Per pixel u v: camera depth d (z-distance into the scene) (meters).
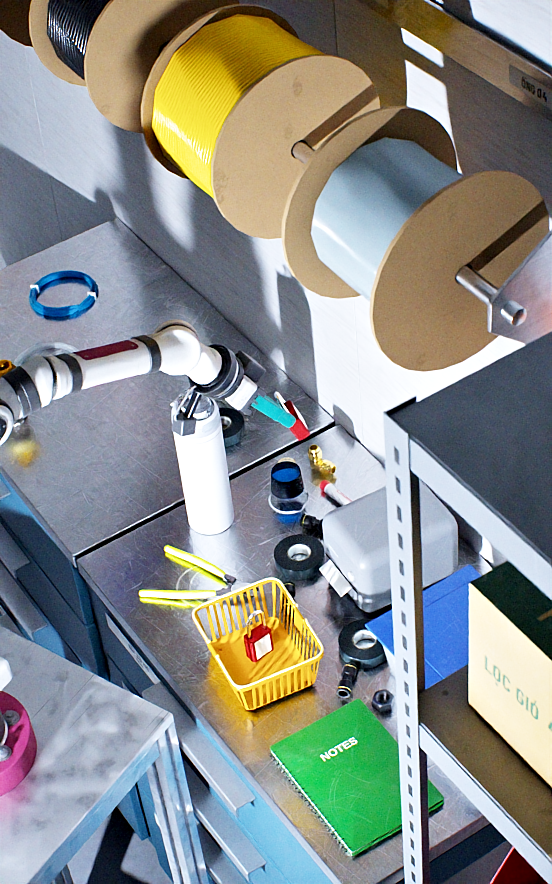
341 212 1.843
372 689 2.344
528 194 1.807
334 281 1.962
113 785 2.236
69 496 2.675
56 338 2.973
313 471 2.675
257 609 2.421
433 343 1.855
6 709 2.281
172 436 2.760
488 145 1.999
